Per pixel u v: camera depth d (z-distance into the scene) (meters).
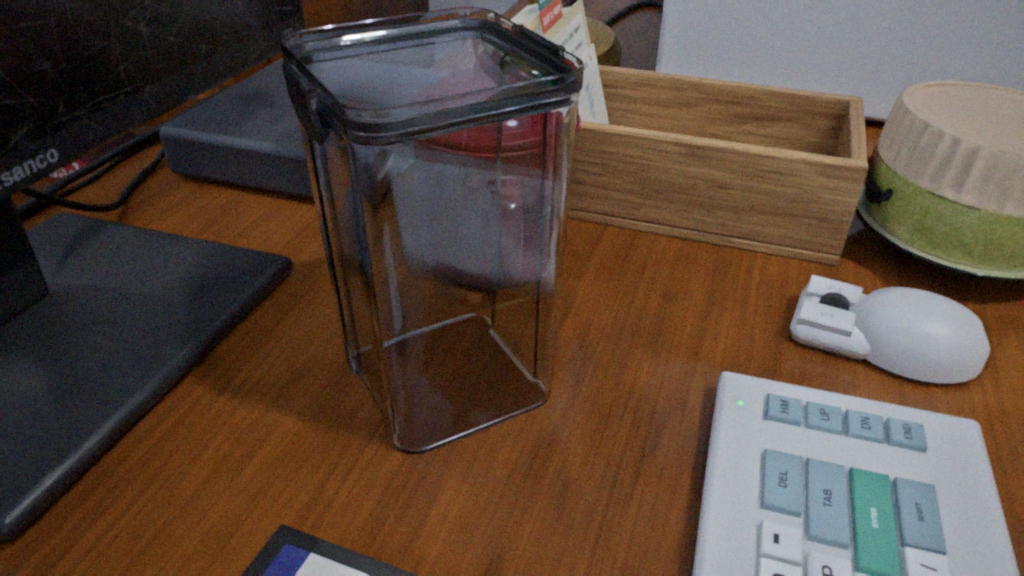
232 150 0.574
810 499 0.334
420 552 0.334
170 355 0.413
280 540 0.319
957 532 0.325
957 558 0.315
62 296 0.456
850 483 0.345
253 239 0.541
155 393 0.395
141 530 0.342
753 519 0.330
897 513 0.332
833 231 0.505
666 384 0.422
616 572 0.326
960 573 0.309
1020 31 0.624
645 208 0.541
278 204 0.582
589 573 0.326
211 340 0.432
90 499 0.355
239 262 0.490
